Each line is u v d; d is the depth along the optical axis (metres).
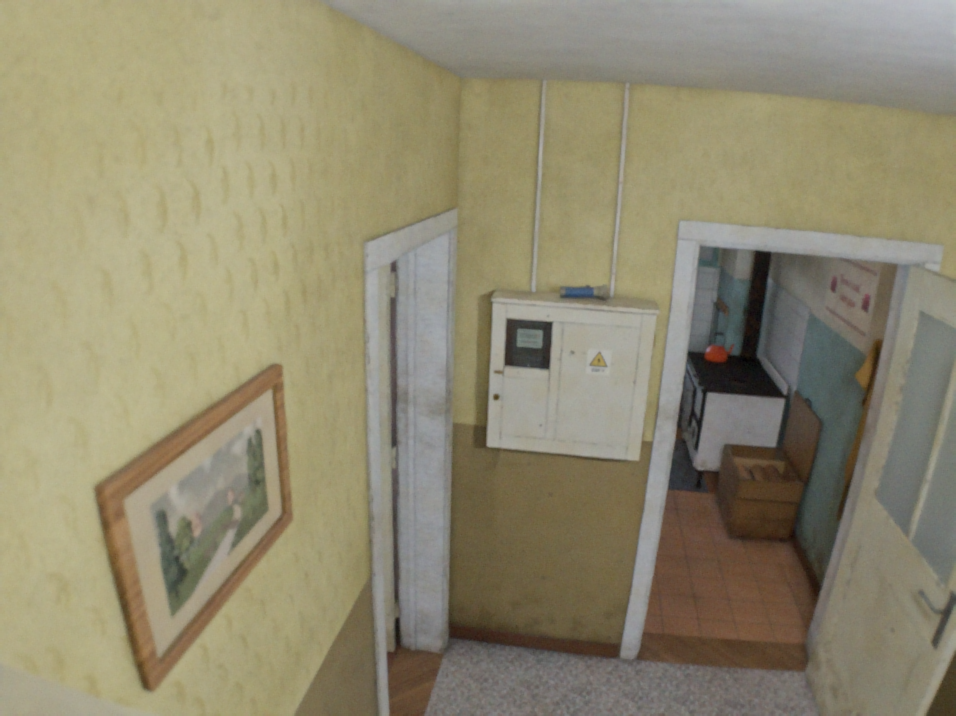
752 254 5.254
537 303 2.503
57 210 0.615
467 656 3.117
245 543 1.062
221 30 0.868
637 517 2.889
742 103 2.326
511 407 2.658
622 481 2.850
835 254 2.424
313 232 1.272
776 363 4.900
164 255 0.809
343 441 1.544
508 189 2.568
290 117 1.119
